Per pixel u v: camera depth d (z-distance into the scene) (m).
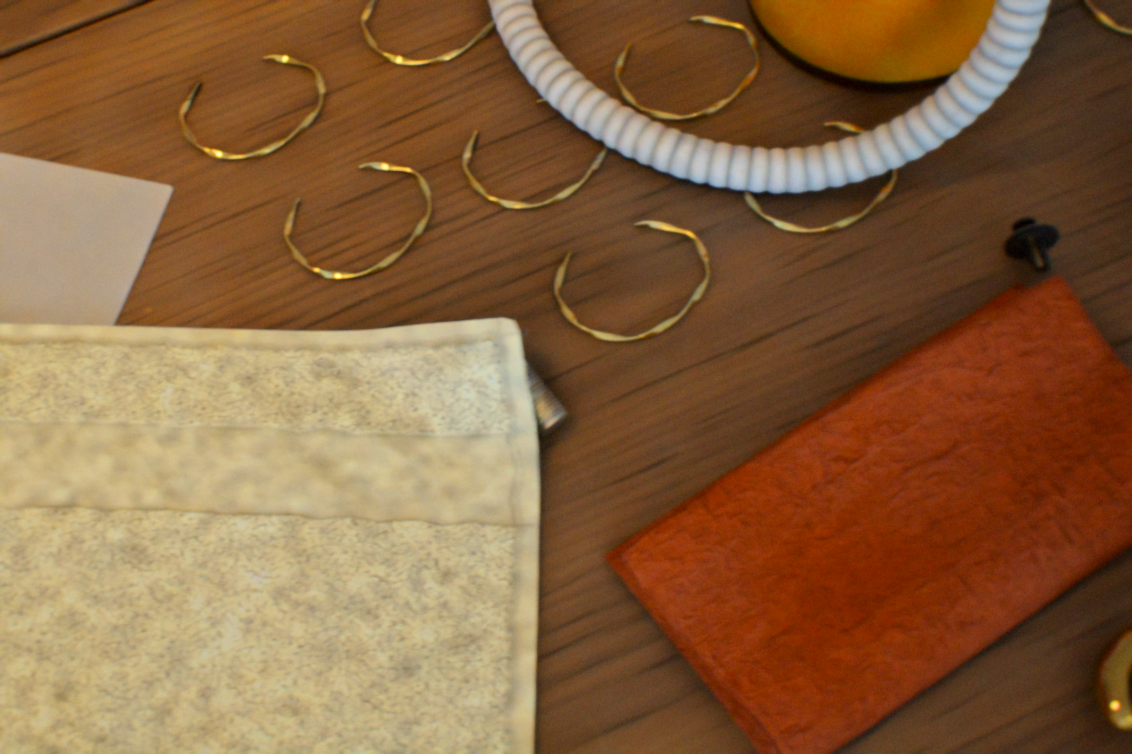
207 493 0.680
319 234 0.748
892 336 0.706
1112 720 0.608
